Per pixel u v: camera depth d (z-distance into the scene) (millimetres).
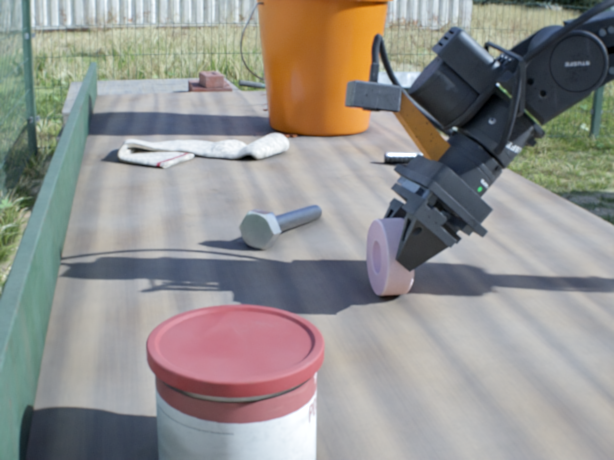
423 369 572
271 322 455
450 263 790
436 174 654
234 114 1604
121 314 650
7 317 448
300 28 1315
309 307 677
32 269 542
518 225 920
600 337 627
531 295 713
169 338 430
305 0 1292
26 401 468
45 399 513
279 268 765
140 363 569
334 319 654
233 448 399
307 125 1385
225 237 850
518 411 515
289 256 798
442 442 479
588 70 632
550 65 633
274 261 783
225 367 400
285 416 404
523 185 1105
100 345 594
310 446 432
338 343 611
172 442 413
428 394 537
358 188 1061
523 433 489
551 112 645
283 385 392
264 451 404
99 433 477
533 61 632
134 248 809
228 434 396
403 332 633
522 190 1078
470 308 682
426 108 679
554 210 986
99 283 714
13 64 4208
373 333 630
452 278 750
